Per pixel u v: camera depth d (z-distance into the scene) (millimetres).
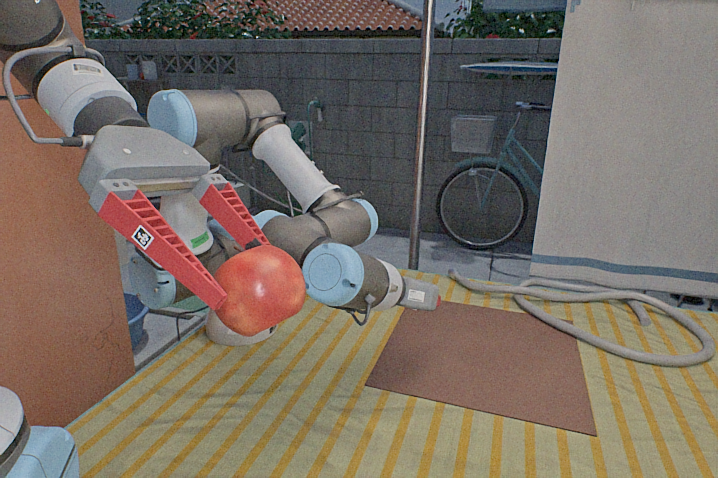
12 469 301
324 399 671
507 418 641
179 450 573
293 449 579
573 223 1454
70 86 377
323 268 466
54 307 1358
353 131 3860
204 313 2414
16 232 1225
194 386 692
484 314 923
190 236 656
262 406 653
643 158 1333
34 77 385
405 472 548
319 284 465
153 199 3806
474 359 771
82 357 1475
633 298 959
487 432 614
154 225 342
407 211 3925
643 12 1244
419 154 1529
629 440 606
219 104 588
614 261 1437
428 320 894
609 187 1397
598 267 1471
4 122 1164
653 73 1270
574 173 1406
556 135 1391
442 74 3521
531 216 3640
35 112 1238
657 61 1260
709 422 642
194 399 664
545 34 3666
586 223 1451
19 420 308
